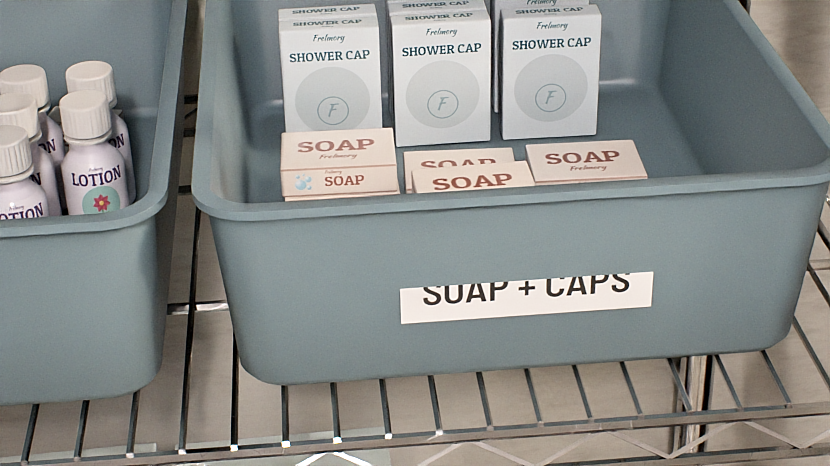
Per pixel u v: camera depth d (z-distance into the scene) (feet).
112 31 2.872
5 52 2.870
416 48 2.710
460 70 2.742
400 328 2.134
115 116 2.571
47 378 2.124
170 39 2.478
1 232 1.957
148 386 3.455
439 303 2.111
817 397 3.659
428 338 2.149
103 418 3.489
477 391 3.552
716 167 2.607
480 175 2.475
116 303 2.062
